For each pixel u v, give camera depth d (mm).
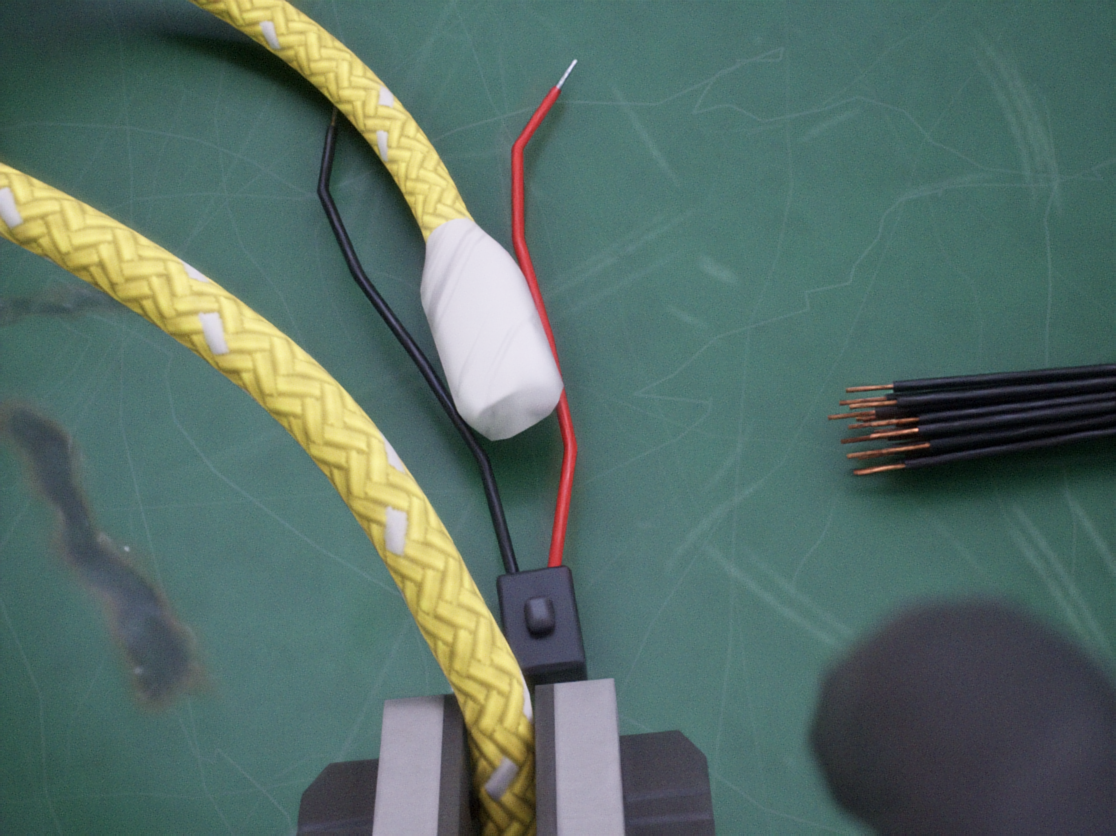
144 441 339
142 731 322
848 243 346
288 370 250
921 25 360
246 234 351
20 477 338
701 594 326
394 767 246
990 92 354
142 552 332
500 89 359
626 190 351
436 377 333
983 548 326
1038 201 347
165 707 323
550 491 333
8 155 358
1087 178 348
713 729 318
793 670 321
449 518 332
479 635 250
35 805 319
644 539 329
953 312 341
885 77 356
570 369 340
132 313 347
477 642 250
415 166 345
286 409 250
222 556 331
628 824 242
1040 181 348
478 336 328
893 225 347
